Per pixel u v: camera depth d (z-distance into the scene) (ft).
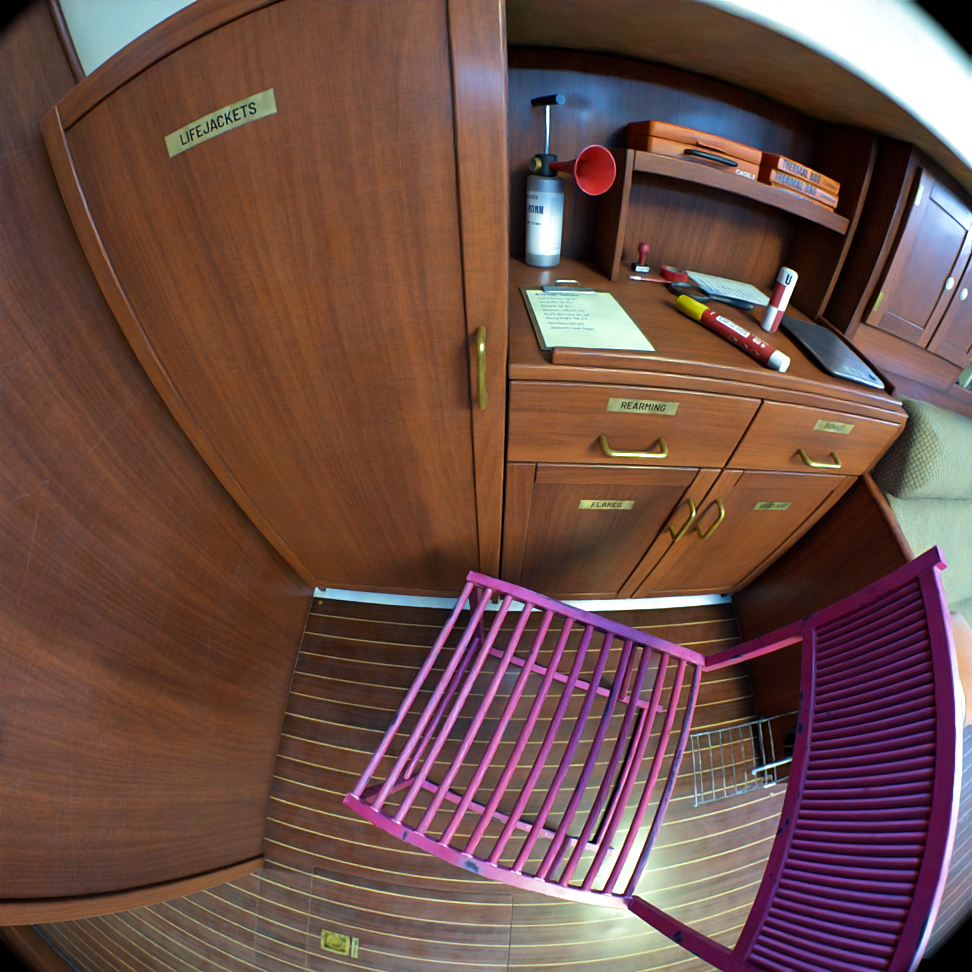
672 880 1.617
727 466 1.695
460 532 2.357
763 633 2.615
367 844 2.015
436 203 0.923
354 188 0.877
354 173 0.838
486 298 1.158
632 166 1.438
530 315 1.633
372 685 2.940
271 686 2.598
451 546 2.507
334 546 2.641
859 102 0.533
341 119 0.696
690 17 0.541
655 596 3.042
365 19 0.448
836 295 1.671
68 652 0.928
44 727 0.680
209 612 1.990
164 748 1.348
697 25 0.586
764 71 0.769
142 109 0.500
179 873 1.017
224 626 2.126
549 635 3.195
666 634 3.090
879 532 1.480
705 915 1.307
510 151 1.818
